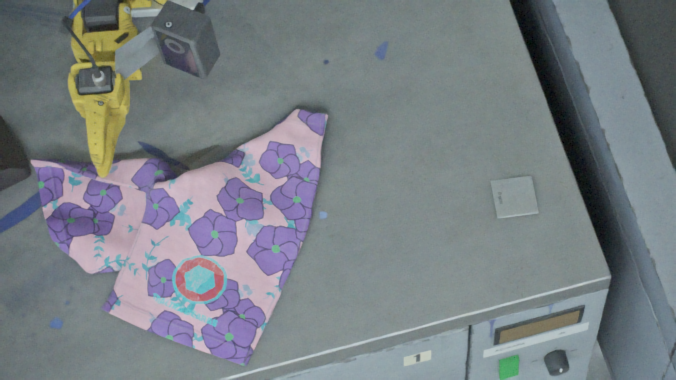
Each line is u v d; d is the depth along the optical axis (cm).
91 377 174.6
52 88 189.5
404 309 177.8
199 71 159.9
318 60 191.0
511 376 194.4
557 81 199.5
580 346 195.2
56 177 184.0
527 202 182.7
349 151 185.9
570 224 182.1
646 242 178.9
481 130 187.1
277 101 188.7
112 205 182.5
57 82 189.8
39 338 176.4
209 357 175.5
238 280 178.2
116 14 162.9
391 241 181.2
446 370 189.9
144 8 192.4
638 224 179.9
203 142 186.5
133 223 181.5
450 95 189.0
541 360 195.7
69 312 177.7
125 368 175.0
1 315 177.6
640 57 191.6
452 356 186.6
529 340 188.8
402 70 190.4
